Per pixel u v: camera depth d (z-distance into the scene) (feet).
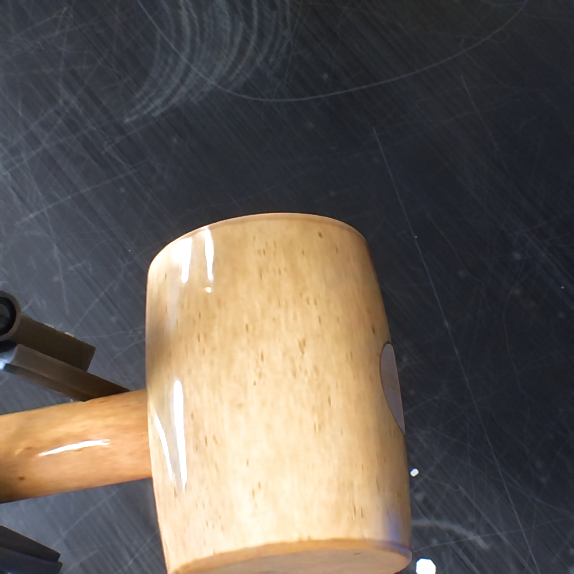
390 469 1.027
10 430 1.118
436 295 1.596
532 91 1.670
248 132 1.667
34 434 1.110
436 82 1.678
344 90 1.679
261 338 1.021
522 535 1.511
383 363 1.063
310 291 1.043
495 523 1.516
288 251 1.055
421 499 1.526
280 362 1.013
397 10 1.709
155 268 1.105
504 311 1.588
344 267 1.072
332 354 1.027
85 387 1.115
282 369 1.011
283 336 1.022
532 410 1.552
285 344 1.019
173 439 1.031
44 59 1.706
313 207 1.635
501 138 1.653
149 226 1.635
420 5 1.710
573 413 1.549
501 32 1.695
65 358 1.130
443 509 1.522
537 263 1.604
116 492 1.540
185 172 1.654
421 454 1.541
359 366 1.037
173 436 1.031
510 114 1.662
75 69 1.700
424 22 1.703
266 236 1.059
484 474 1.532
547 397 1.556
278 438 0.993
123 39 1.710
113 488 1.542
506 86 1.673
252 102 1.679
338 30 1.704
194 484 1.007
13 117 1.683
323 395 1.010
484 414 1.552
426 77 1.680
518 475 1.530
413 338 1.582
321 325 1.033
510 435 1.544
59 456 1.102
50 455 1.103
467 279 1.601
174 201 1.643
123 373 1.582
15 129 1.679
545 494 1.523
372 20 1.706
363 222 1.627
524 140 1.651
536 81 1.673
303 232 1.067
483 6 1.706
